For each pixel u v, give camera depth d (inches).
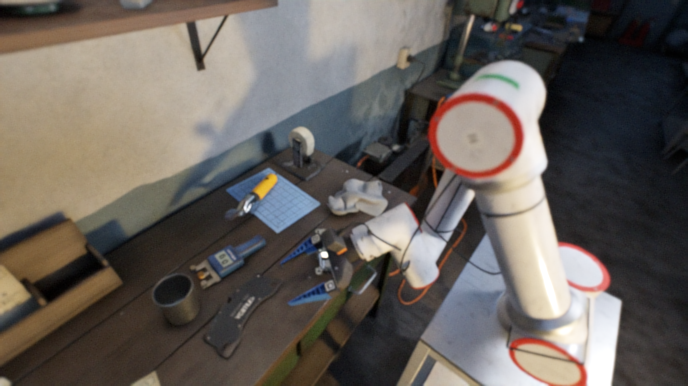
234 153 42.47
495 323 29.52
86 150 28.09
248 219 38.20
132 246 34.14
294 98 47.45
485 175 16.52
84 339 26.67
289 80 44.94
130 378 24.71
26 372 24.57
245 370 25.66
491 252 35.99
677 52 235.22
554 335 19.82
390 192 43.70
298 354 33.36
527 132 14.97
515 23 96.10
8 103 22.78
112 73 27.17
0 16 17.60
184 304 26.54
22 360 25.18
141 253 33.54
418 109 94.22
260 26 37.17
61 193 27.96
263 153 47.14
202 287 30.64
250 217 38.67
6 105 22.74
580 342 20.17
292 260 30.27
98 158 29.16
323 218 39.12
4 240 26.08
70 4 20.47
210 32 32.60
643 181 105.09
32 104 23.85
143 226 36.04
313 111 52.67
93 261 31.10
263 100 42.58
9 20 17.16
